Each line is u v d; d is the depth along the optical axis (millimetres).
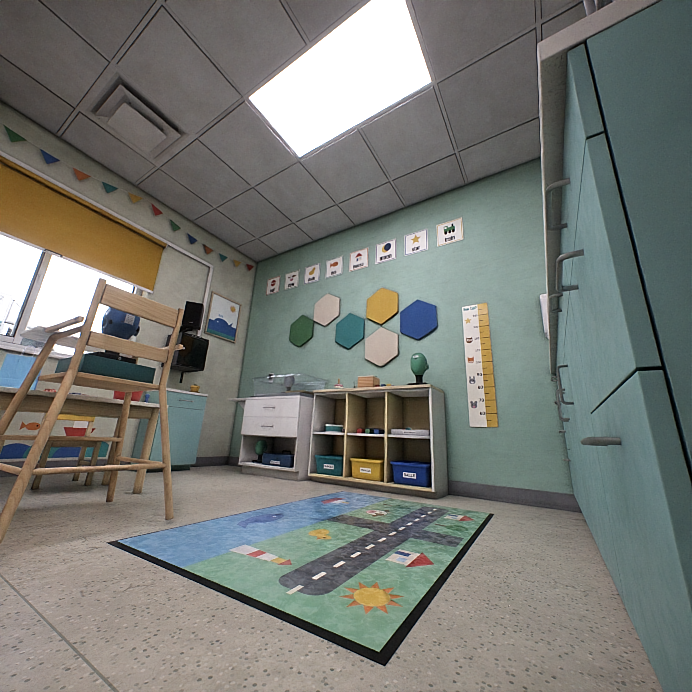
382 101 2294
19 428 2305
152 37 1983
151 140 2606
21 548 958
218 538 1109
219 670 503
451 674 519
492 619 689
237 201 3329
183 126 2551
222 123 2502
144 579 794
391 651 565
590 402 630
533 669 541
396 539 1194
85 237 2756
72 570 827
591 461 756
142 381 1373
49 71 2205
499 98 2227
